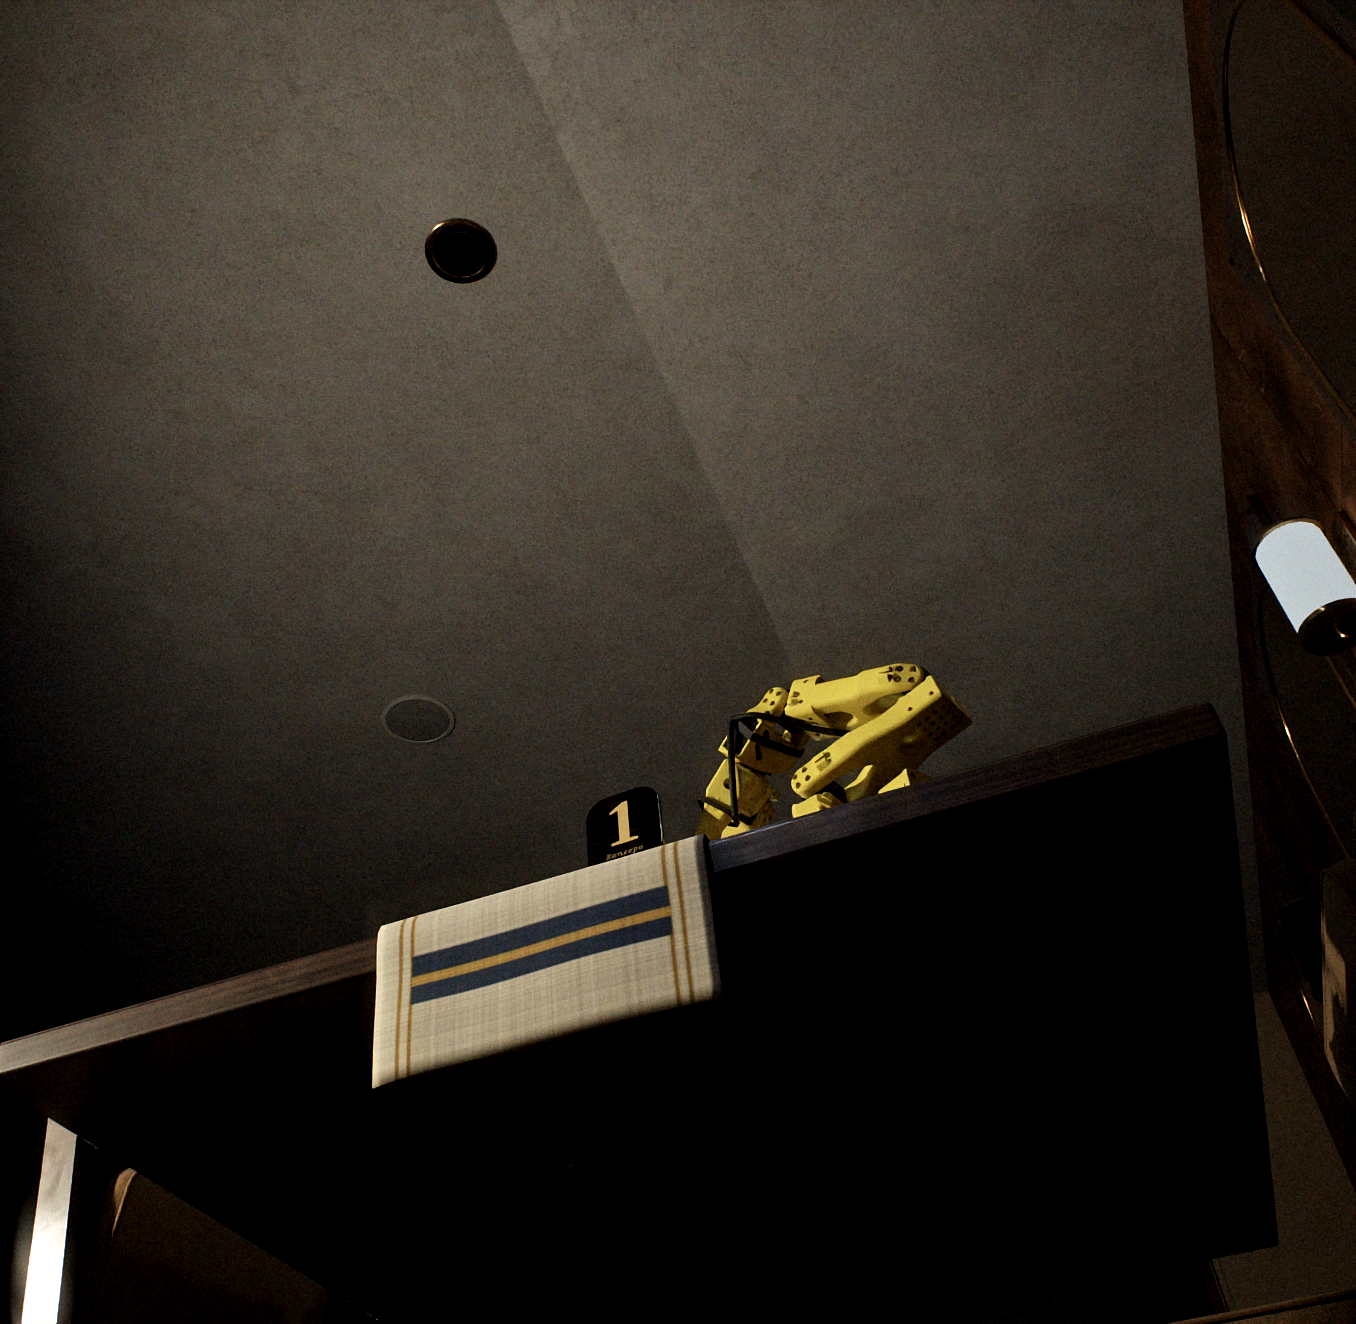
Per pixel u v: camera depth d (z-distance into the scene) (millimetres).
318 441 2924
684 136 2255
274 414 2867
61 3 2259
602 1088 1084
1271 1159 4135
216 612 3256
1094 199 2390
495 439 2954
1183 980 1028
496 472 3018
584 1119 1121
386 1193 1195
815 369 2603
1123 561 3025
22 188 2479
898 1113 1154
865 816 875
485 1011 875
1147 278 2512
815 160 2302
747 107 2228
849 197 2354
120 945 4220
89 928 4144
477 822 3908
